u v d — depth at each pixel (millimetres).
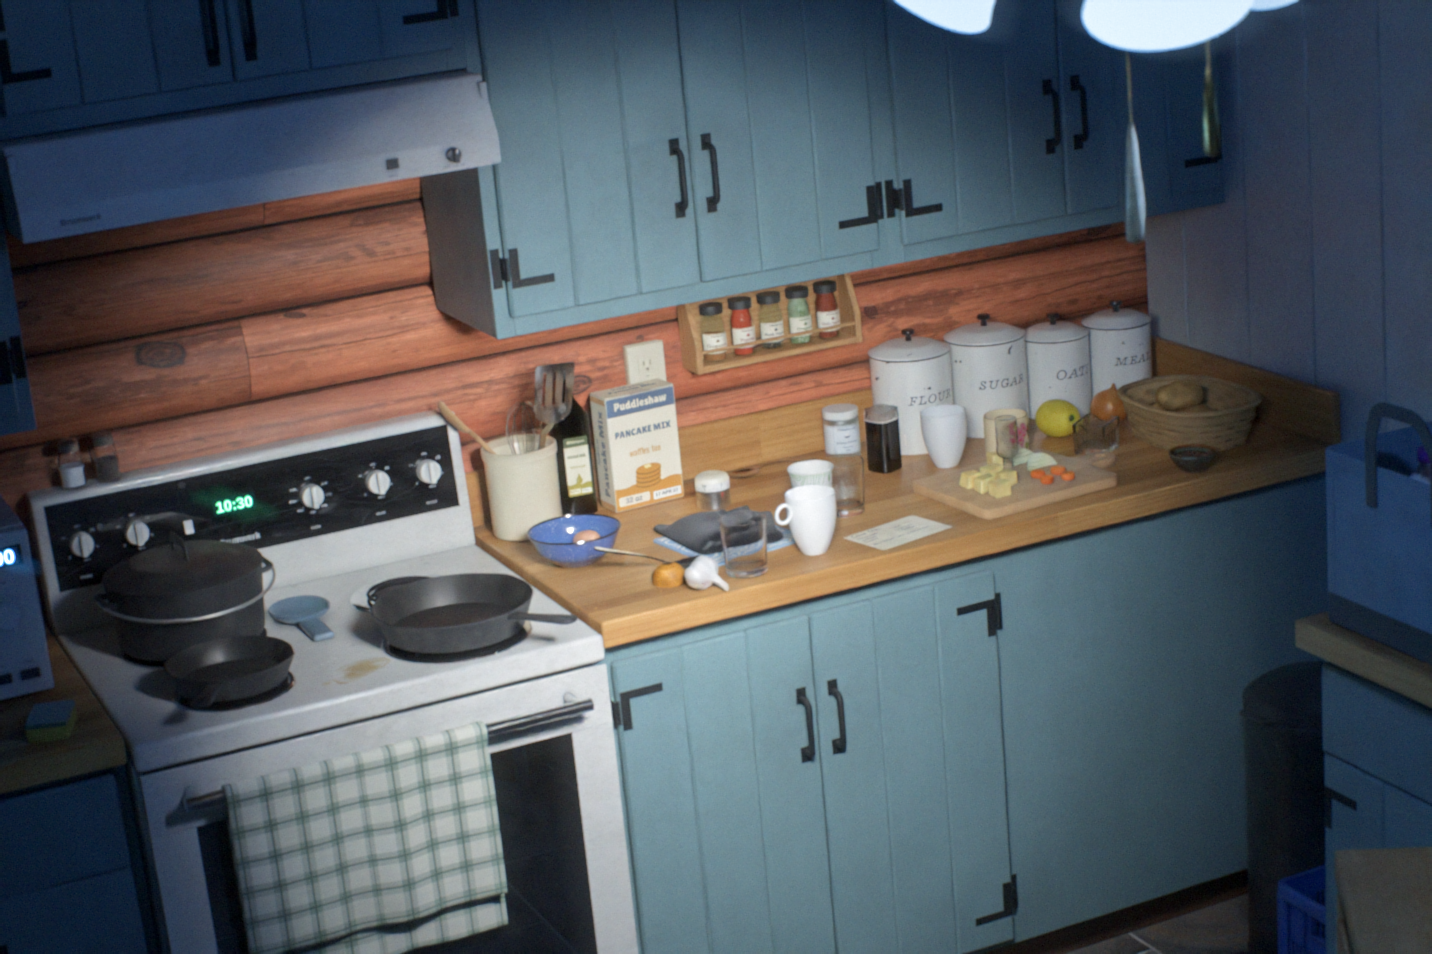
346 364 4424
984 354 4765
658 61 4173
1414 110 4232
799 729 4245
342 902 3836
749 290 4366
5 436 4198
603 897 4099
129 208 3744
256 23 3874
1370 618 3629
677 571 4152
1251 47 4608
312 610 4217
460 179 4196
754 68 4249
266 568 4128
